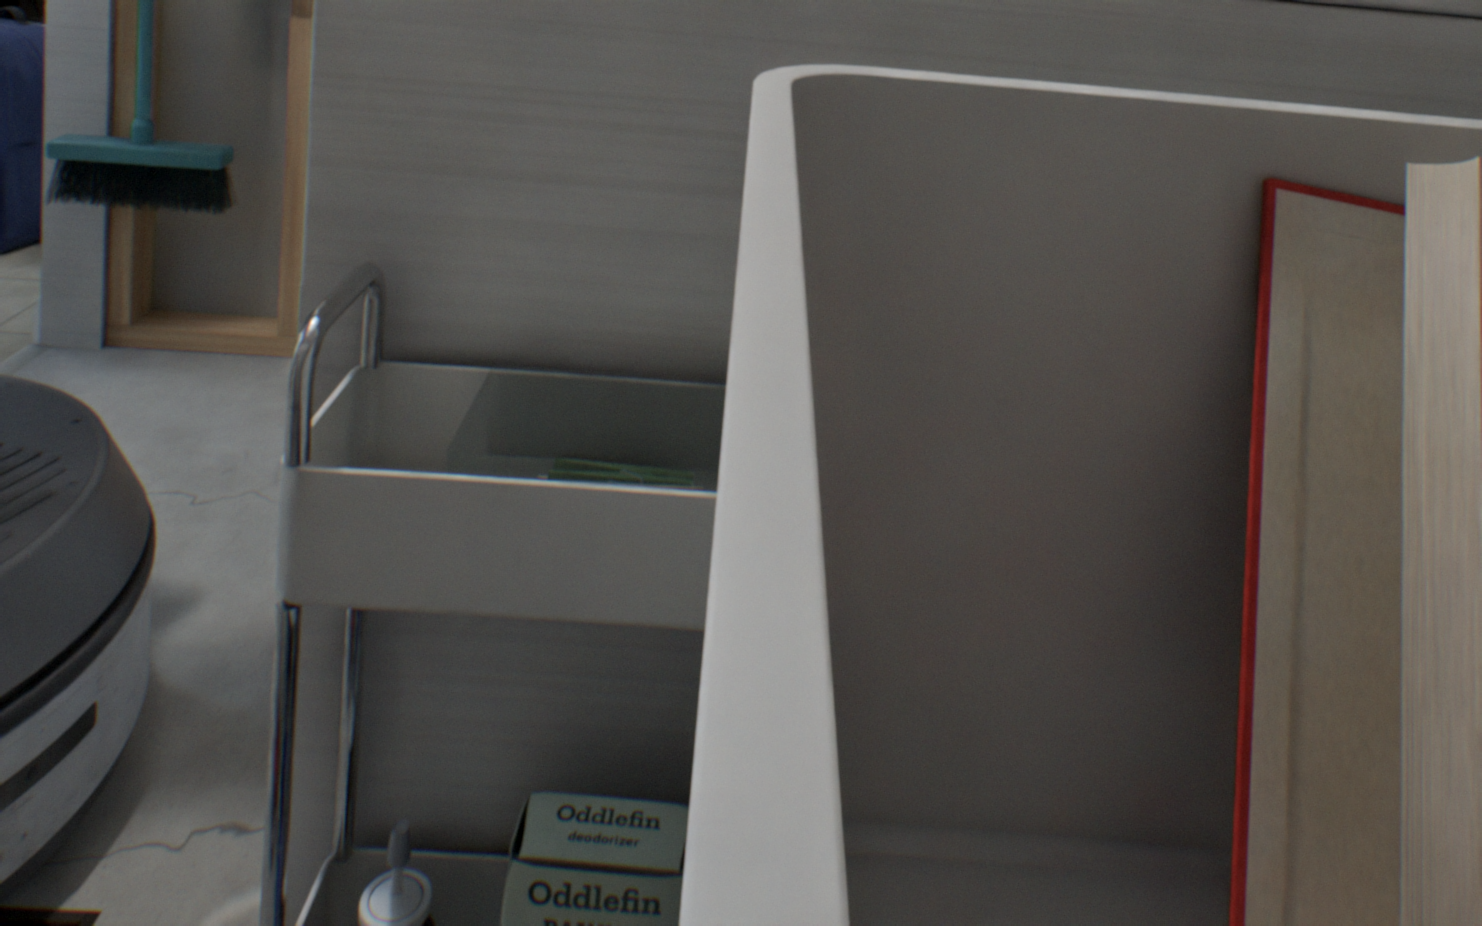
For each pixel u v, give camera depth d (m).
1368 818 0.416
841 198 0.479
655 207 0.623
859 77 0.477
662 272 0.628
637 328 0.632
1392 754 0.423
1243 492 0.492
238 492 1.666
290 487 0.520
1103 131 0.481
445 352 0.631
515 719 0.659
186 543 1.548
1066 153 0.481
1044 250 0.484
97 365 1.995
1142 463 0.490
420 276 0.626
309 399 0.518
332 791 0.662
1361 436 0.454
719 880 0.103
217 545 1.548
